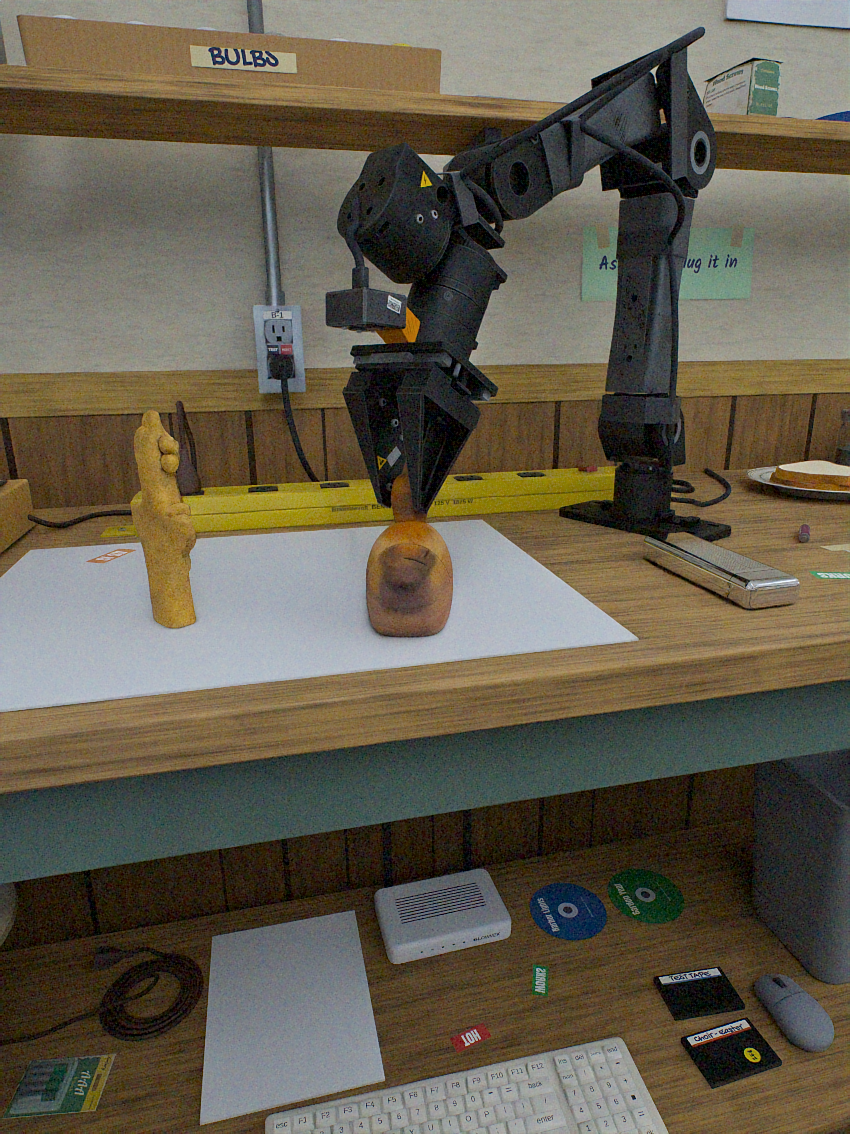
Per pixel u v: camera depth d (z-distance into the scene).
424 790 0.515
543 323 1.047
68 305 0.900
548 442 1.100
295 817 0.496
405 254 0.510
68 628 0.540
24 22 0.650
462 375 0.530
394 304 0.500
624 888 1.170
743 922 1.101
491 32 0.924
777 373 1.154
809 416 1.195
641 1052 0.901
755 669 0.503
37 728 0.403
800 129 0.829
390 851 1.130
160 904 1.170
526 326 1.043
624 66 0.652
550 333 1.054
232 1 0.850
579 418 1.100
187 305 0.931
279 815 0.493
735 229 1.073
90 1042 0.922
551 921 1.105
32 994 0.991
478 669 0.470
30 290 0.886
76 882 1.124
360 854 1.233
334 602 0.589
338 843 1.216
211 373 0.956
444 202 0.538
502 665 0.476
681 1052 0.901
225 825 0.485
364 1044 0.911
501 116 0.750
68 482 0.956
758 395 1.161
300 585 0.631
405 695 0.444
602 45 0.959
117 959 1.029
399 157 0.489
